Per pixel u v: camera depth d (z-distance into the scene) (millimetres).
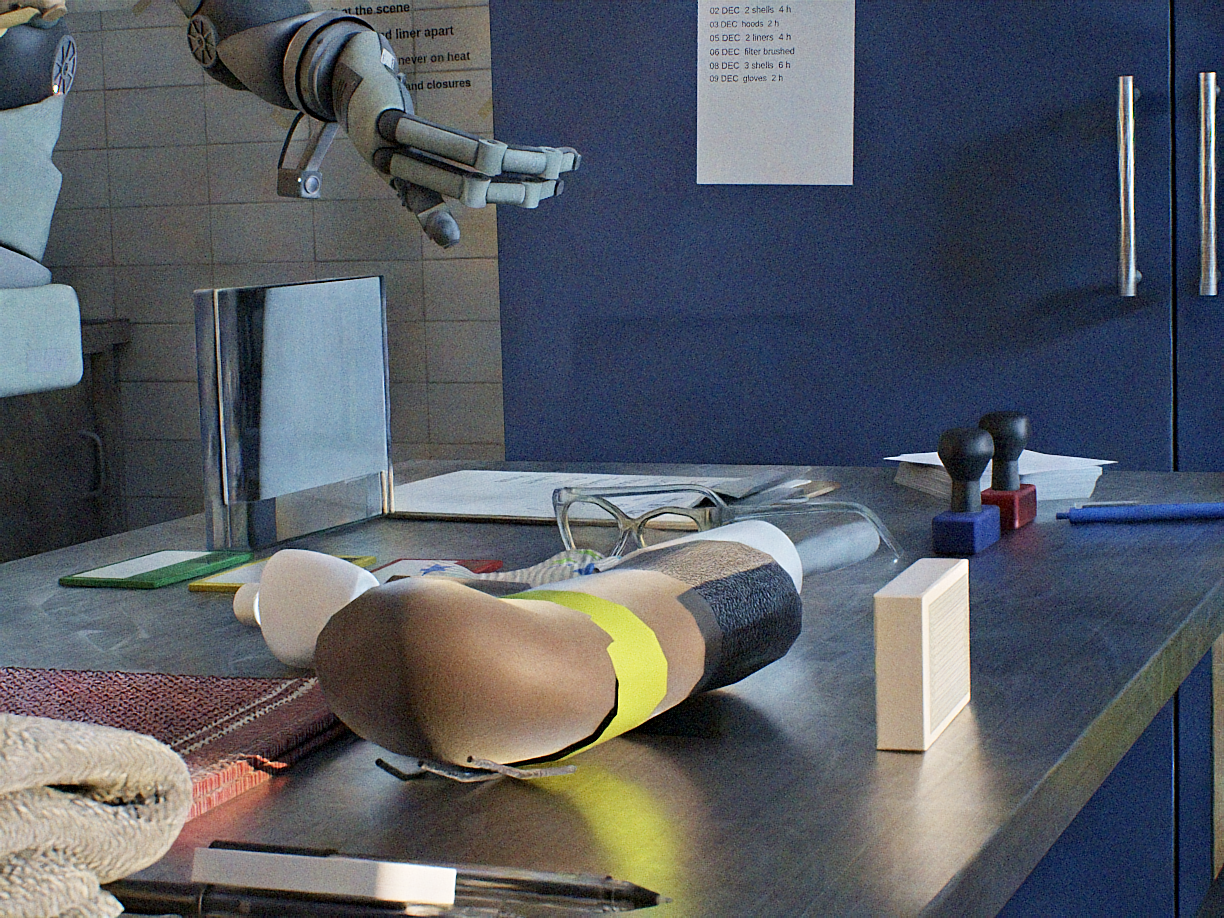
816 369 3077
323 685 860
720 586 976
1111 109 2896
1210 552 1359
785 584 1011
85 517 4515
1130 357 2922
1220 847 1701
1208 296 2878
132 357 4566
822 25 3021
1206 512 1482
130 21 4484
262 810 850
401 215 4313
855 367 3057
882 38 2994
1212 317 2879
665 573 972
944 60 2968
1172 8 2872
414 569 1360
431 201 1350
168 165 4488
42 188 1796
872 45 3000
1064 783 902
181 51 4449
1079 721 949
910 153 2998
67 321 1805
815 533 1229
